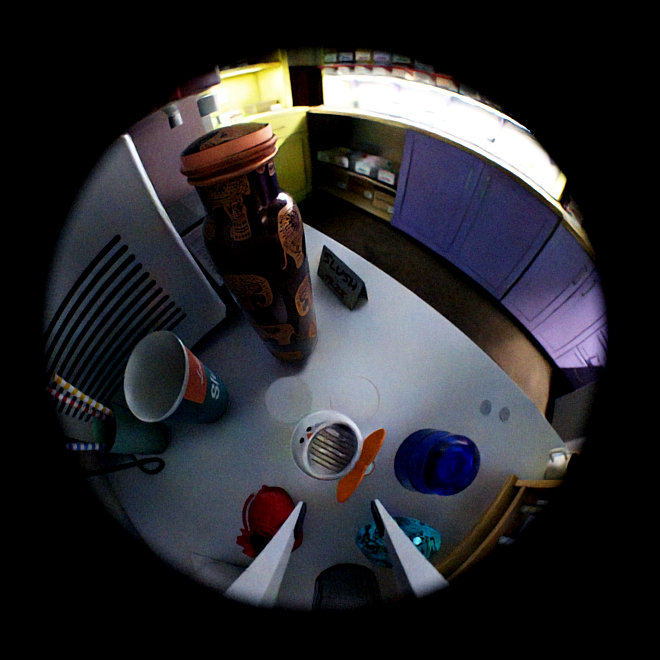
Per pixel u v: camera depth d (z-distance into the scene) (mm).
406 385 275
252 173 88
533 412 231
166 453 236
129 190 103
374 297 338
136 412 151
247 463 237
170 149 327
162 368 220
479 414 247
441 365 284
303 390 280
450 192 947
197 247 321
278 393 279
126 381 164
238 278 135
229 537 184
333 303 336
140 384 184
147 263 163
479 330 1166
